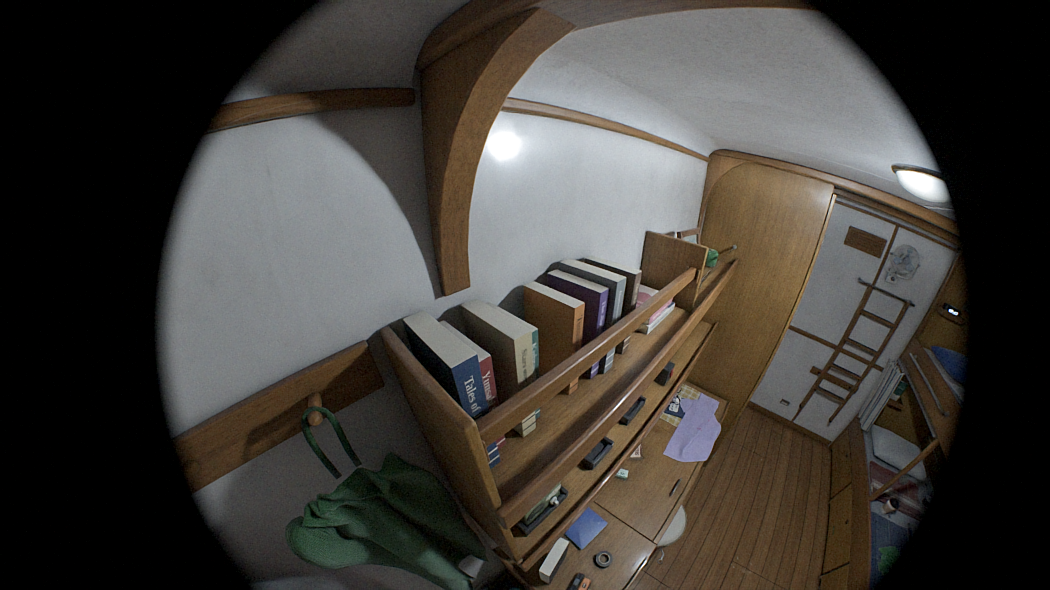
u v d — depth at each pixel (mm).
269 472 227
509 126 332
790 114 301
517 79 192
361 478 230
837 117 234
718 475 1822
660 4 100
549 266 520
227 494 180
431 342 282
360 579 396
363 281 275
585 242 576
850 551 906
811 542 1238
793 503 1520
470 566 779
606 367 551
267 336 203
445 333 297
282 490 244
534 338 366
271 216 173
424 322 314
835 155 436
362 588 406
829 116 244
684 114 502
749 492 1665
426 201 297
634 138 559
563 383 364
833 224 1402
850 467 1383
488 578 946
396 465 251
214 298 150
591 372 531
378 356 323
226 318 164
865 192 632
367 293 284
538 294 449
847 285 1469
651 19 154
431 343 281
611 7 112
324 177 198
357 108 187
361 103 182
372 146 221
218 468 162
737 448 2015
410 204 284
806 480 1659
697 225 1177
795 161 725
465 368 265
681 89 335
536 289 453
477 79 174
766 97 269
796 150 547
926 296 1047
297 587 273
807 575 1061
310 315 237
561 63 279
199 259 130
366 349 290
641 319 501
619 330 442
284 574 251
